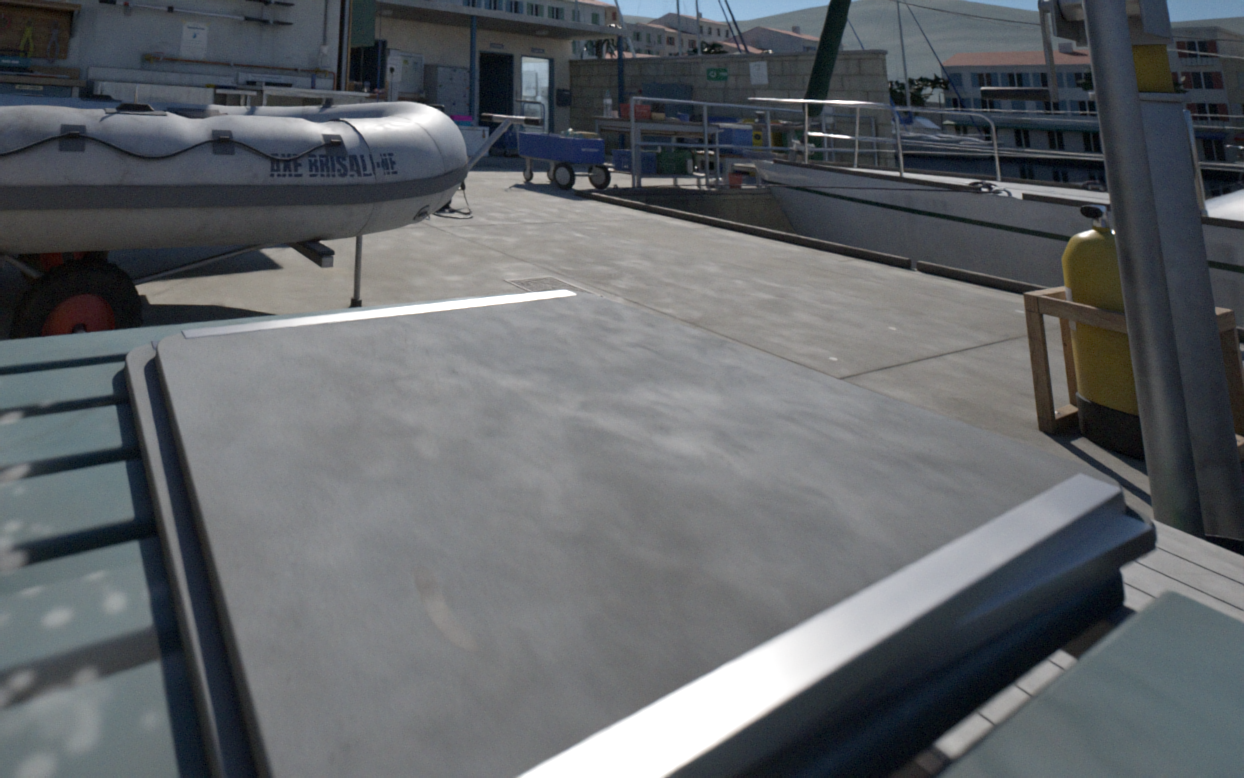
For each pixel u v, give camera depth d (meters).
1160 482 0.847
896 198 4.912
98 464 0.391
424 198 1.991
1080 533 0.346
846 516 0.336
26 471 0.374
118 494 0.351
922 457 0.402
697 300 2.896
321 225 1.783
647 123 6.979
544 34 12.859
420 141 2.052
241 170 1.671
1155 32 1.139
